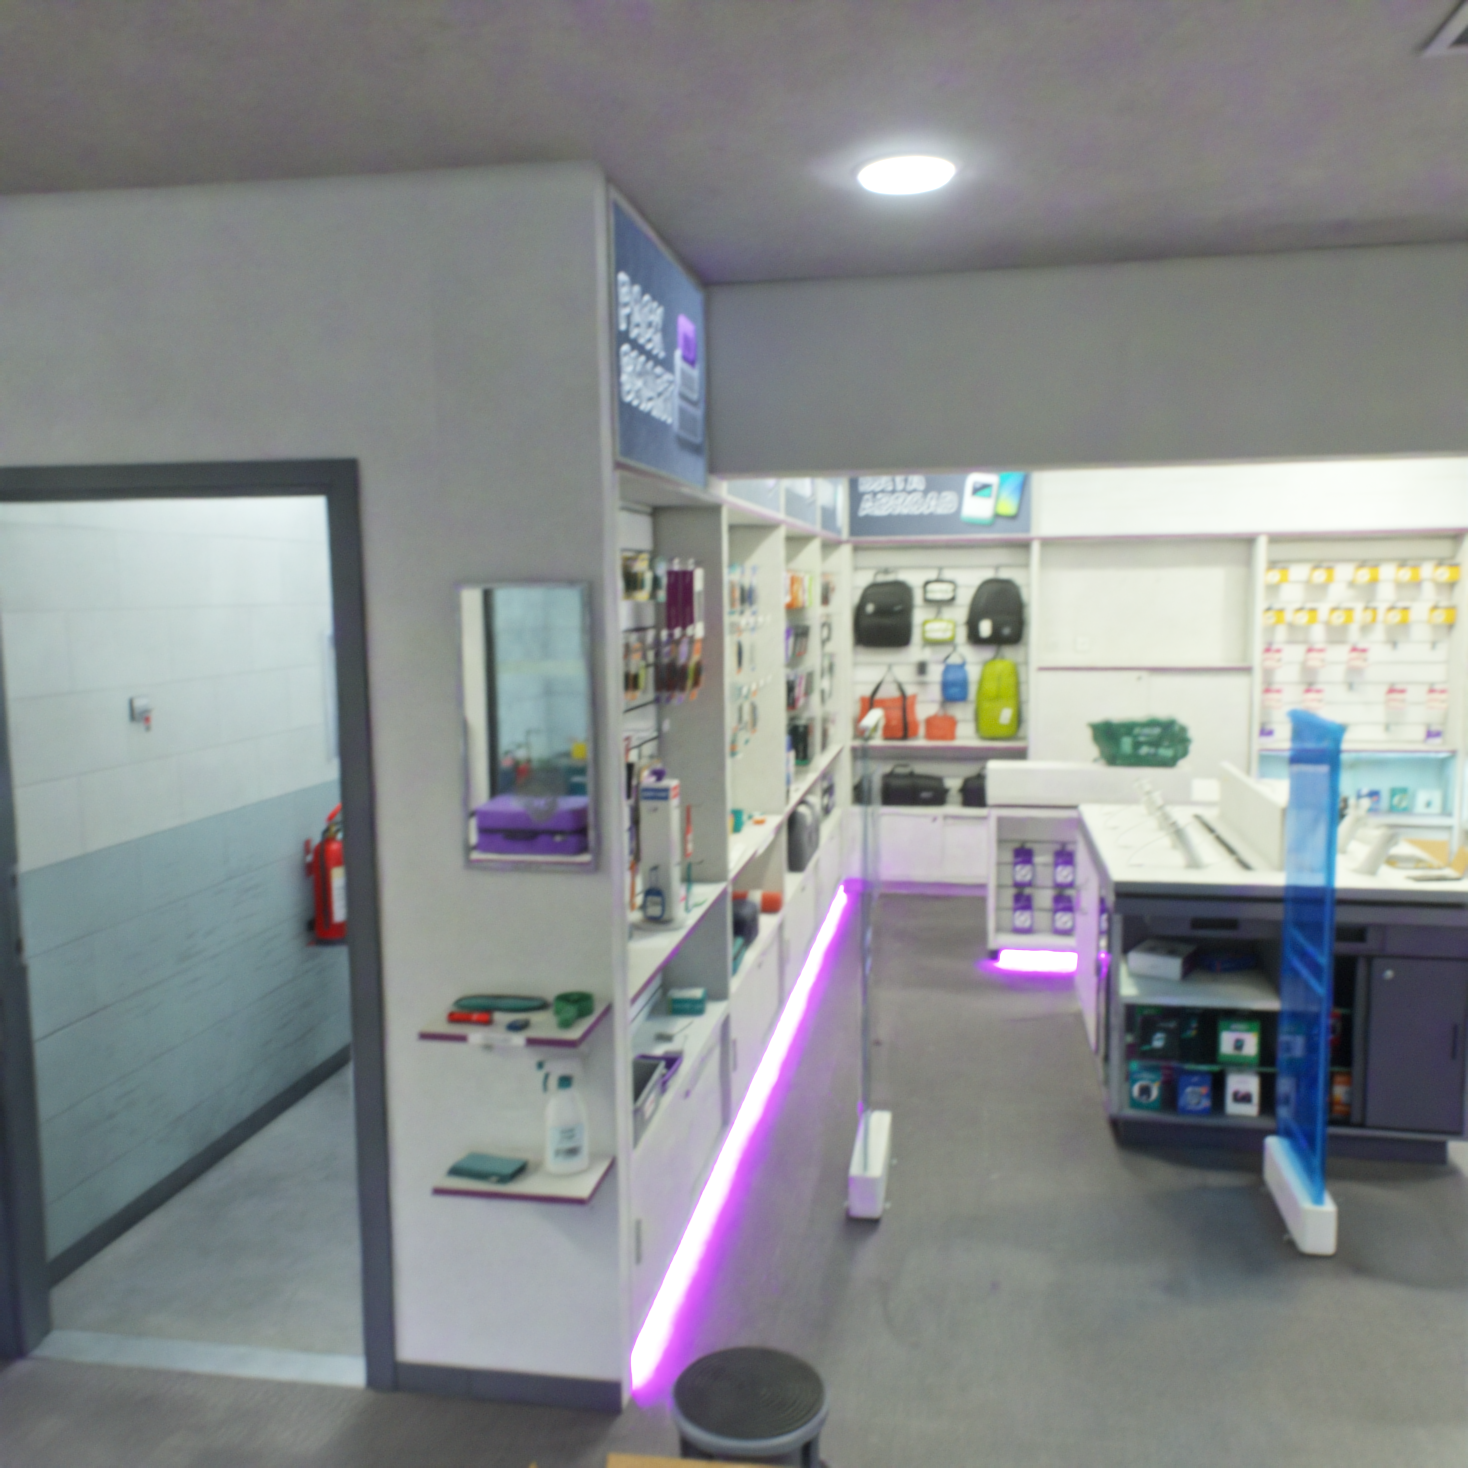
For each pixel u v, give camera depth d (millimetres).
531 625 2765
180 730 4059
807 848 6038
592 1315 2945
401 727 2858
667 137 2518
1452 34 2081
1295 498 7199
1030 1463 2776
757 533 5235
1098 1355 3157
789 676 6025
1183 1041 4395
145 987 3905
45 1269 3294
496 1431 2899
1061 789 6190
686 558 4042
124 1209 3815
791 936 5662
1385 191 2946
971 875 7781
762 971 5014
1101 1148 4302
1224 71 2241
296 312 2787
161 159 2632
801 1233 3756
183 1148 4104
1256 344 3484
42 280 2880
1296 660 7500
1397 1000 4096
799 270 3572
